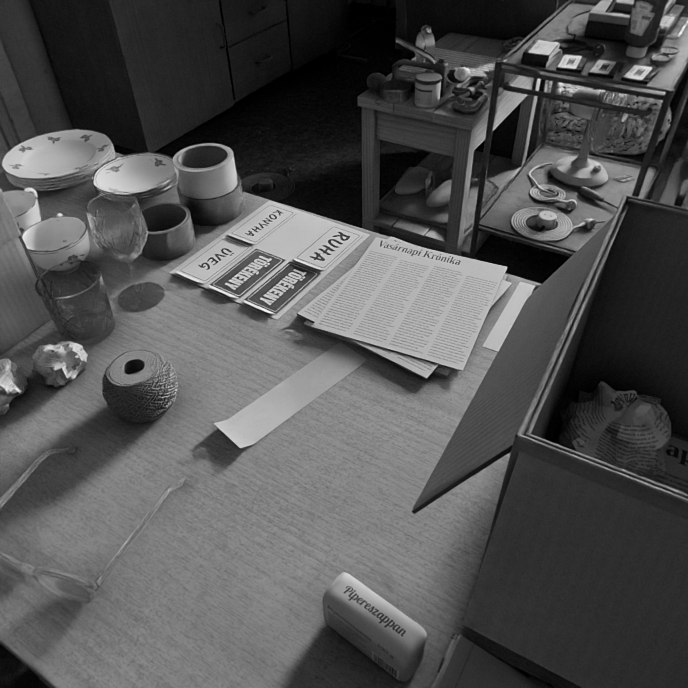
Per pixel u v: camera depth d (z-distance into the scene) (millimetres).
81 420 704
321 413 700
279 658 510
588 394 630
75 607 547
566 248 1834
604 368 653
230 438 667
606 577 348
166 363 693
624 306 597
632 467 569
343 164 2723
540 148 2336
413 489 624
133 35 2260
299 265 905
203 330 810
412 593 546
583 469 336
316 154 2800
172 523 604
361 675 499
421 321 793
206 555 579
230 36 2683
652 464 562
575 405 610
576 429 592
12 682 1212
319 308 821
